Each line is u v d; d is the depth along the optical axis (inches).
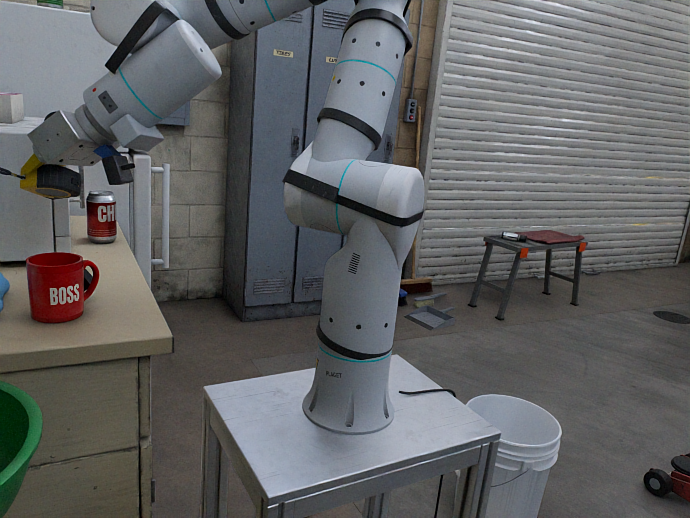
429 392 41.29
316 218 33.68
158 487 72.86
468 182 164.85
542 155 175.87
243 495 72.89
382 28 34.55
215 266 139.16
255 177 118.79
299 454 32.62
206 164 131.00
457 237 168.65
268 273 126.60
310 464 31.82
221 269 140.10
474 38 152.81
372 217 31.87
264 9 35.32
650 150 198.52
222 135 130.76
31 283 34.28
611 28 174.70
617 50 178.48
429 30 147.58
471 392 105.83
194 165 129.81
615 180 194.03
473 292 153.42
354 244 32.80
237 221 127.53
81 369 33.30
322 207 33.01
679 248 221.63
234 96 125.29
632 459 89.21
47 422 33.27
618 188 195.94
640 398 109.91
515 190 174.38
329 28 116.90
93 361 33.11
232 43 124.85
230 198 131.71
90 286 37.38
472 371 114.58
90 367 33.51
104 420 34.84
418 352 121.12
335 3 115.97
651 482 80.95
